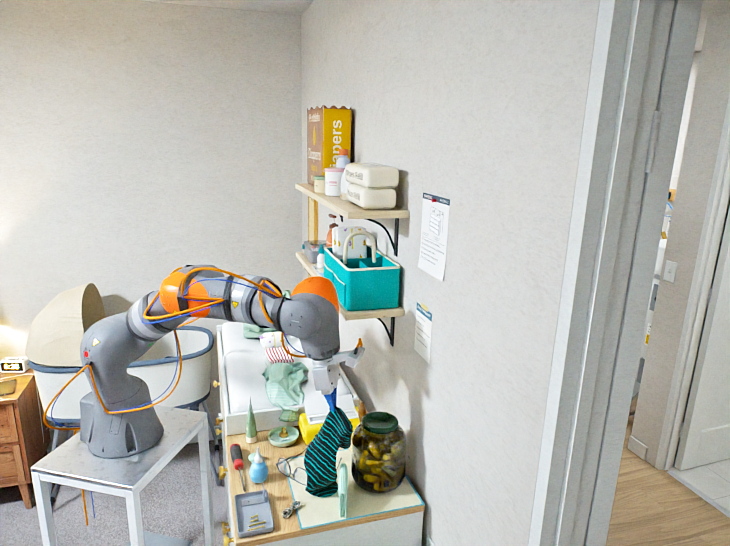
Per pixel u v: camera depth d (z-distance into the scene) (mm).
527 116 891
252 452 1585
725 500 2723
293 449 1604
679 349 2788
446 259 1219
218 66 2634
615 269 813
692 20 733
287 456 1569
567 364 835
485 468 1096
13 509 2539
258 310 1309
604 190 768
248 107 2726
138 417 1704
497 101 977
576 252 791
